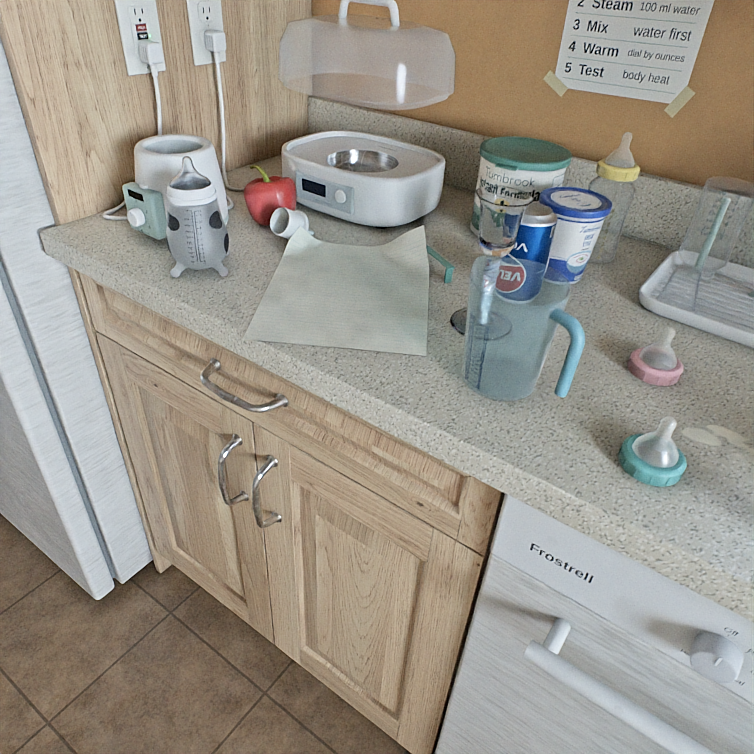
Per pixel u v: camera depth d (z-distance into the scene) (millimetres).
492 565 678
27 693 1242
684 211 927
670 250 958
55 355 1027
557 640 630
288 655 1226
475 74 1036
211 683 1276
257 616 1224
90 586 1334
